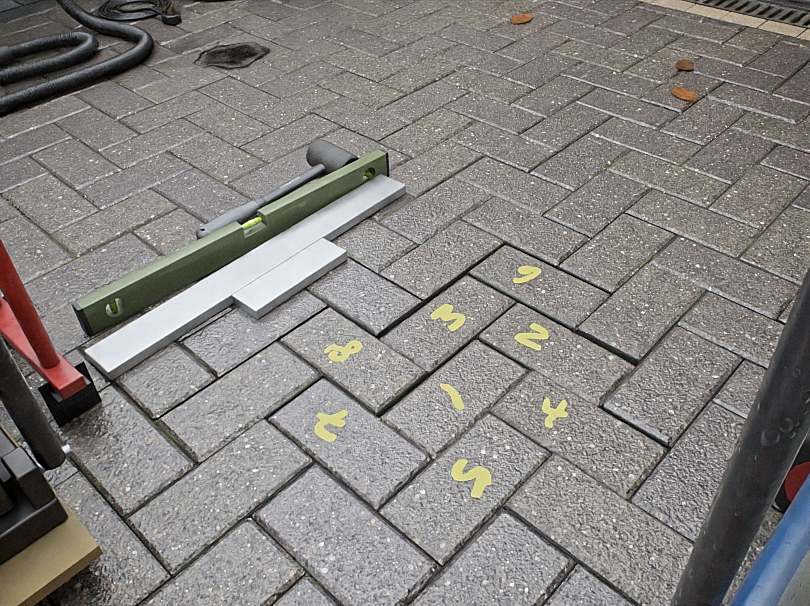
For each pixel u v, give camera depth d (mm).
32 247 1200
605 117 1485
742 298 1046
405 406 925
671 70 1651
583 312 1039
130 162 1407
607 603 710
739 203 1232
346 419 901
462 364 978
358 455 859
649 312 1029
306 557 756
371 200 1241
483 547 760
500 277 1107
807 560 352
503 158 1373
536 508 792
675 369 943
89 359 982
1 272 767
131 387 949
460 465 843
